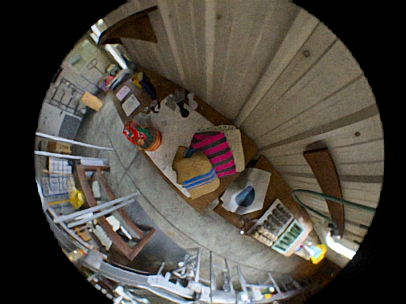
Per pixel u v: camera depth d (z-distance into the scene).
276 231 0.413
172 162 0.428
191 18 0.081
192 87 0.458
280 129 0.266
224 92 0.335
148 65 0.497
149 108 0.470
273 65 0.114
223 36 0.118
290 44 0.052
